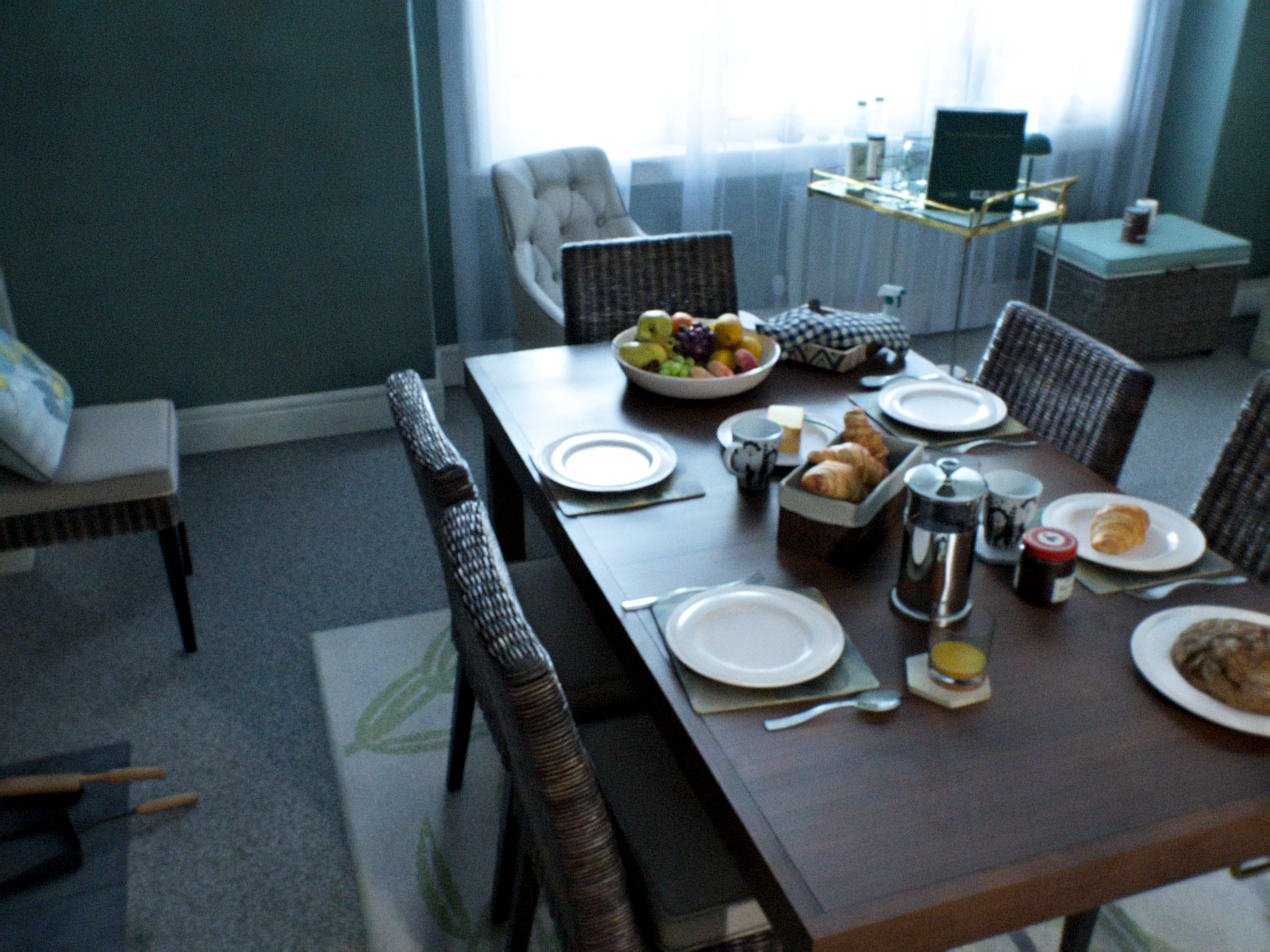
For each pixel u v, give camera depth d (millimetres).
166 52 3378
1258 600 1740
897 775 1407
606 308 2791
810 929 1206
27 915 2194
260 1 3399
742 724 1487
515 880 1993
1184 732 1479
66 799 2438
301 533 3425
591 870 1490
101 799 2461
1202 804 1367
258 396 3878
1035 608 1718
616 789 1774
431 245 4149
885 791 1383
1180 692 1517
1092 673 1583
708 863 1643
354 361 3932
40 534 2653
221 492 3639
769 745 1453
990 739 1465
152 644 2947
